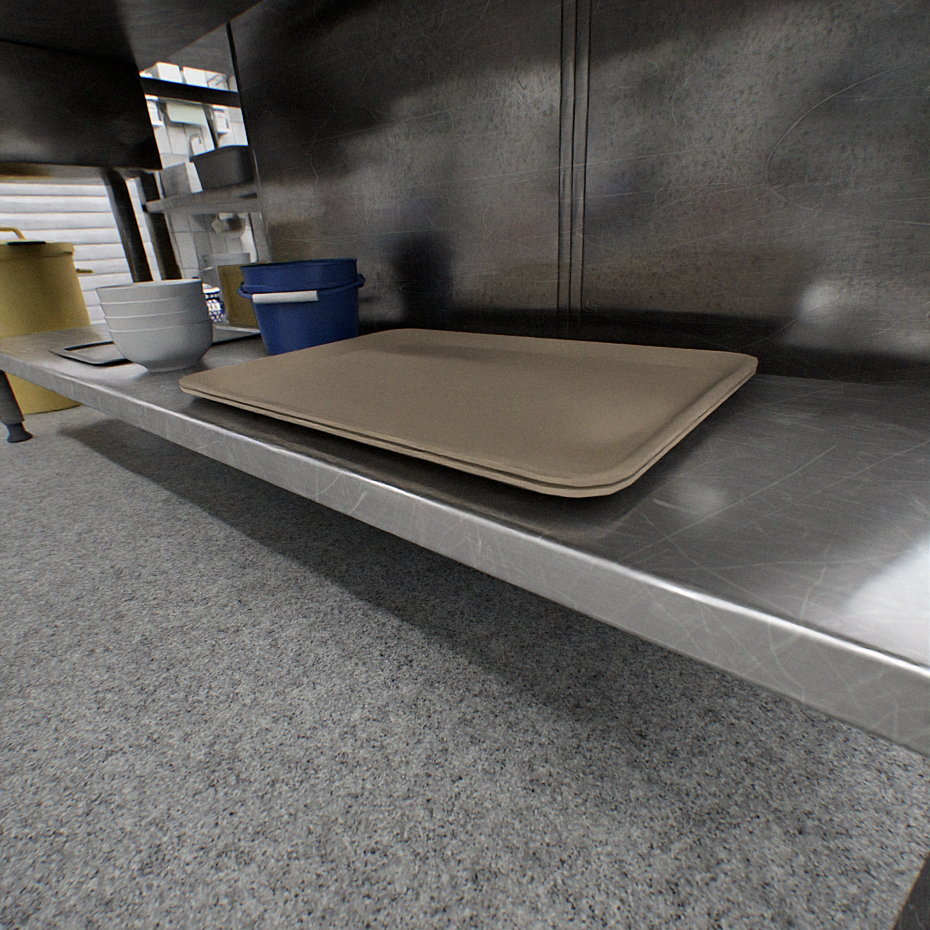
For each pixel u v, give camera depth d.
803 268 0.542
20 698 0.519
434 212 0.810
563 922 0.325
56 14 0.813
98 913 0.344
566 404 0.470
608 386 0.515
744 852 0.355
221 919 0.337
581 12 0.590
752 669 0.230
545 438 0.395
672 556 0.262
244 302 1.471
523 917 0.328
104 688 0.524
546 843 0.367
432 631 0.573
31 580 0.711
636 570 0.254
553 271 0.719
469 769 0.422
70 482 1.020
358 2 0.769
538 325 0.762
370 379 0.600
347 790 0.411
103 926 0.337
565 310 0.727
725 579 0.243
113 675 0.540
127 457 1.130
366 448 0.425
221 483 0.974
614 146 0.616
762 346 0.590
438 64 0.722
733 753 0.421
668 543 0.273
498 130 0.700
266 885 0.353
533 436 0.400
